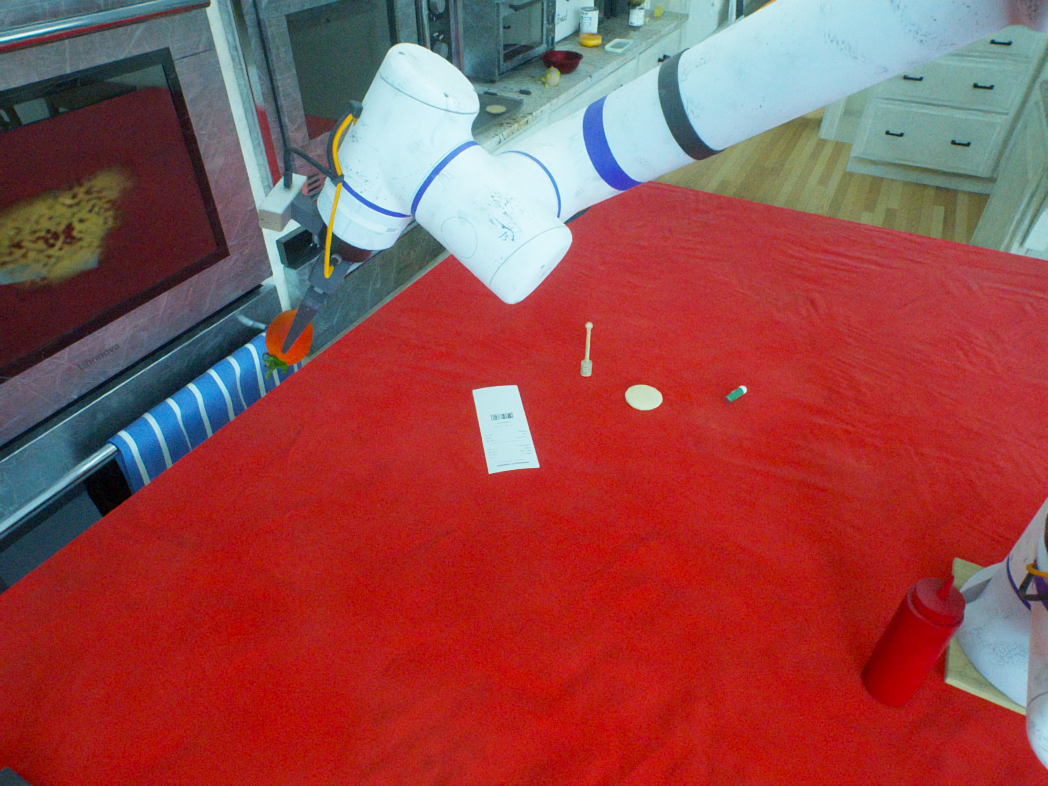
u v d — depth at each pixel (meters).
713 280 1.565
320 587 0.929
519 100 2.280
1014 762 0.765
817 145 4.654
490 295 1.508
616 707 0.807
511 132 2.162
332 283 0.788
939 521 1.027
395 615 0.897
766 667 0.847
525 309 1.465
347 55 1.454
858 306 1.485
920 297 1.515
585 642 0.870
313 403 1.223
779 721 0.796
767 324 1.429
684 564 0.963
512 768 0.754
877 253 1.670
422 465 1.107
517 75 2.593
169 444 1.199
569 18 3.002
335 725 0.788
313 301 0.788
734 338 1.389
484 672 0.838
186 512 1.028
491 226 0.675
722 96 0.630
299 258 1.498
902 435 1.171
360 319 1.765
